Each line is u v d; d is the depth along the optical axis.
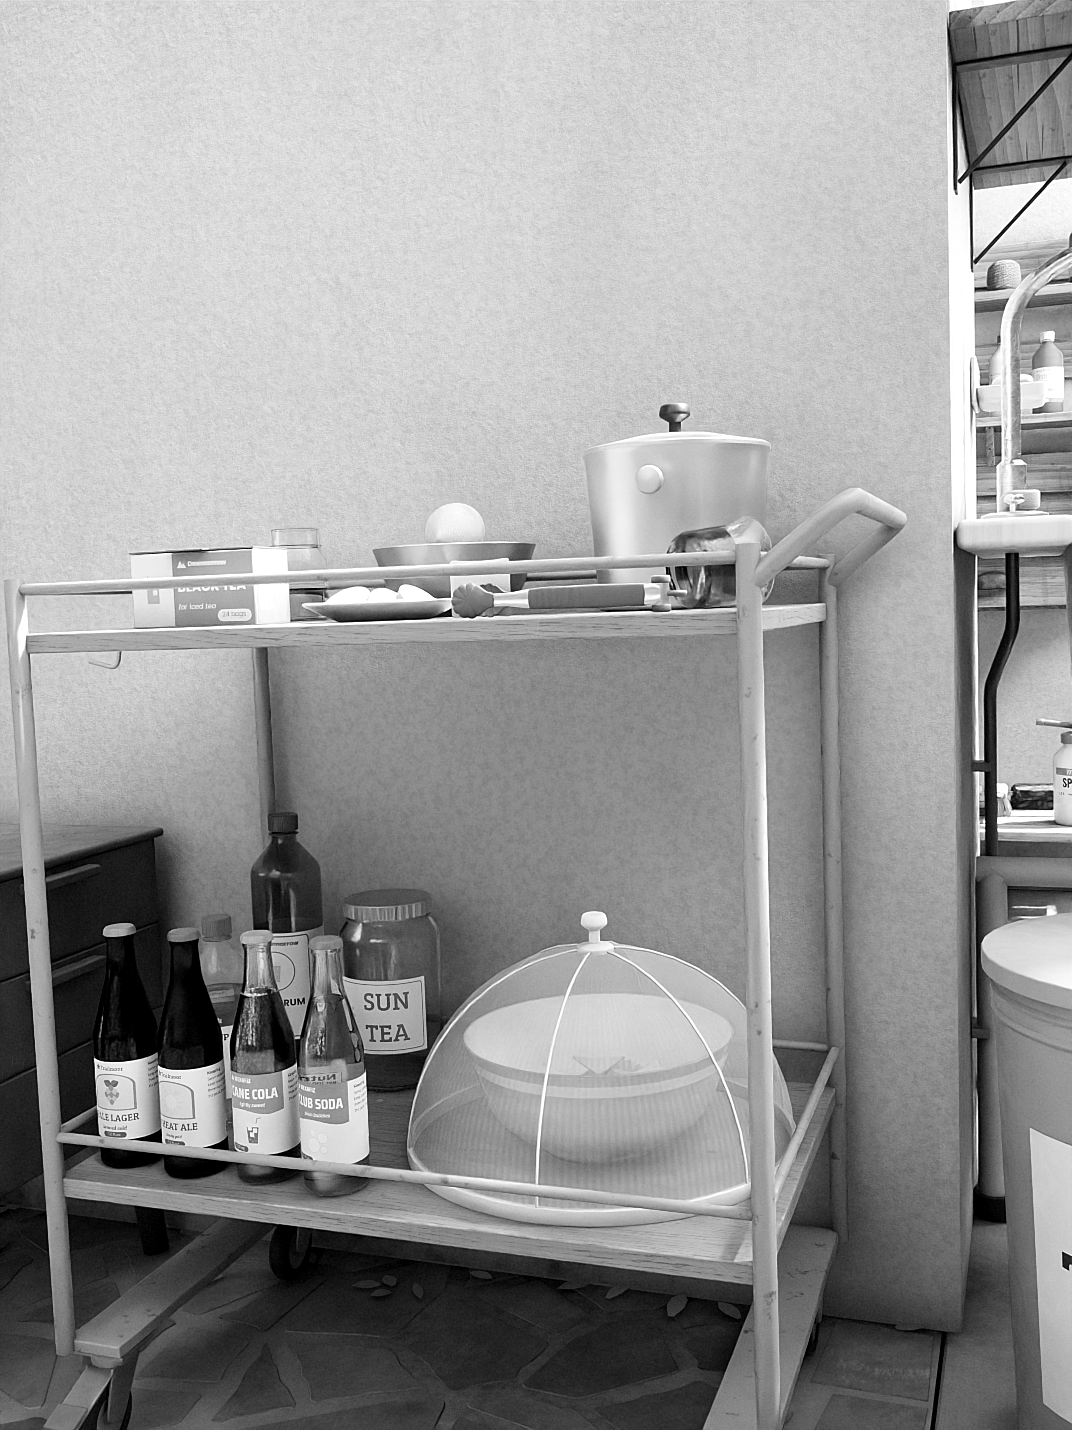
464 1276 1.665
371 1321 1.566
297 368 1.650
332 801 1.687
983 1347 1.466
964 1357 1.449
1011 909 3.438
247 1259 1.727
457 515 1.427
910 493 1.433
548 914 1.608
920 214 1.406
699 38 1.462
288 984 1.579
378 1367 1.470
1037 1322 1.199
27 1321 1.597
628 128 1.495
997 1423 1.333
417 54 1.566
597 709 1.566
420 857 1.655
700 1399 1.390
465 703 1.618
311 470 1.656
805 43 1.427
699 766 1.533
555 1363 1.465
